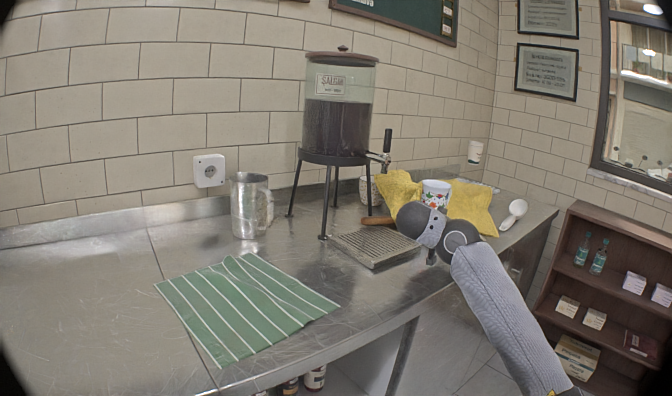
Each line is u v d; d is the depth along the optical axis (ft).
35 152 1.854
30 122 1.758
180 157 2.763
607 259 4.254
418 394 2.875
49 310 1.319
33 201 1.921
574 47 4.330
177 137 2.693
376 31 3.709
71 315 1.358
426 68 4.443
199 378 1.226
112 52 2.083
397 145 4.492
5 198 1.713
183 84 2.583
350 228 3.063
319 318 1.785
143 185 2.602
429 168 4.969
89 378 1.006
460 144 5.524
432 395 3.216
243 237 2.652
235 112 2.981
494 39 5.484
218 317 1.676
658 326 3.225
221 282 1.975
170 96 2.542
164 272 2.019
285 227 2.968
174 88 2.543
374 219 2.974
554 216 4.020
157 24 2.249
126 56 2.176
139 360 1.230
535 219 3.621
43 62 1.691
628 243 3.907
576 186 4.786
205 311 1.707
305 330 1.672
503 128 5.872
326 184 2.740
